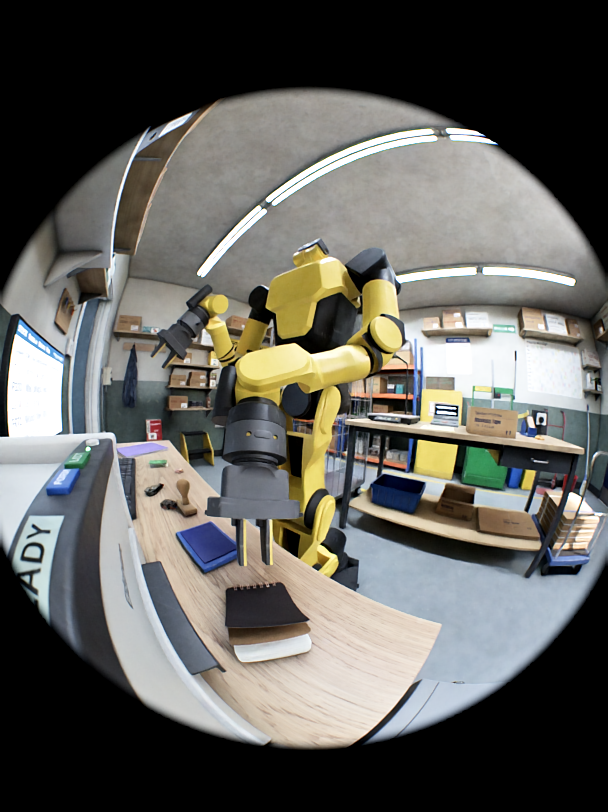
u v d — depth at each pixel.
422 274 1.823
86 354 1.128
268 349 0.290
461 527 0.965
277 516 0.223
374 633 0.129
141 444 0.781
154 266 1.648
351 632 0.135
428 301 2.576
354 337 0.407
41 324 0.188
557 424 1.372
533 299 1.271
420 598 0.668
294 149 0.474
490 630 0.263
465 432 0.930
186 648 0.059
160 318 2.199
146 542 0.230
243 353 0.732
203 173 0.560
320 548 0.778
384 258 0.394
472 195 0.477
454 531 0.942
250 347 0.729
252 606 0.151
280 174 0.735
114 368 1.822
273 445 0.247
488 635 0.241
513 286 1.316
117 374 1.869
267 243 1.675
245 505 0.212
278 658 0.097
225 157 0.455
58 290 0.222
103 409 1.668
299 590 0.206
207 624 0.125
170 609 0.091
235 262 1.988
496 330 2.017
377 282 0.408
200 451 2.565
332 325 0.500
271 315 0.703
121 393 1.948
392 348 0.351
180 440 2.624
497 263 1.120
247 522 0.364
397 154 0.392
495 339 2.059
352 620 0.153
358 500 1.503
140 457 0.633
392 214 1.082
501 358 2.033
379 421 1.396
